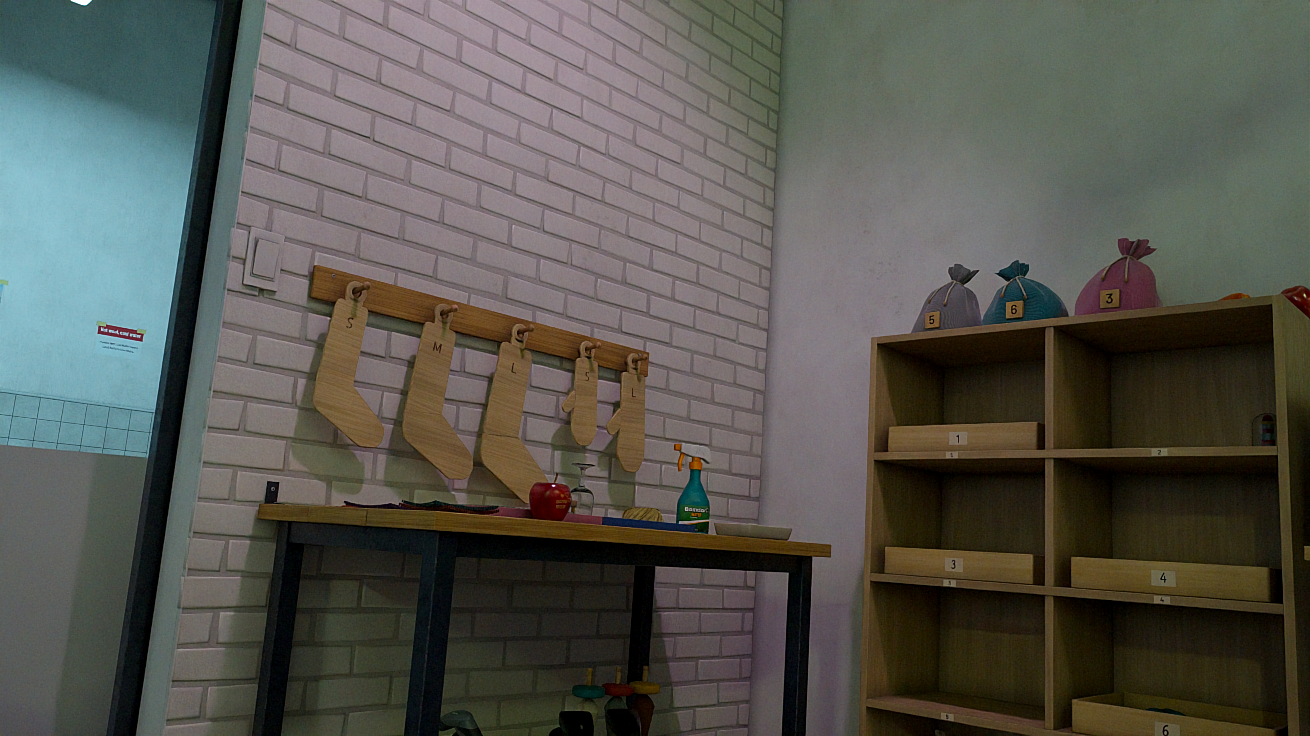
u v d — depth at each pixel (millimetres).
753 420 3166
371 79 2253
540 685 2481
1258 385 2259
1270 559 2187
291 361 2069
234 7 2172
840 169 3160
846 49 3223
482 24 2492
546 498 1831
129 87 5100
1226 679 2206
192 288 2066
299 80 2128
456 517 1615
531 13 2609
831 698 2870
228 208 2037
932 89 2980
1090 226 2589
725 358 3084
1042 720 2233
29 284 4716
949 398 2766
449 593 1631
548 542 1798
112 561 2075
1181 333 2230
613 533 1863
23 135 4740
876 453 2490
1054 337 2245
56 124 4845
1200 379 2342
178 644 1873
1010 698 2517
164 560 1963
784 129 3344
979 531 2644
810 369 3110
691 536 2017
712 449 3015
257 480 2002
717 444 3030
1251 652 2182
